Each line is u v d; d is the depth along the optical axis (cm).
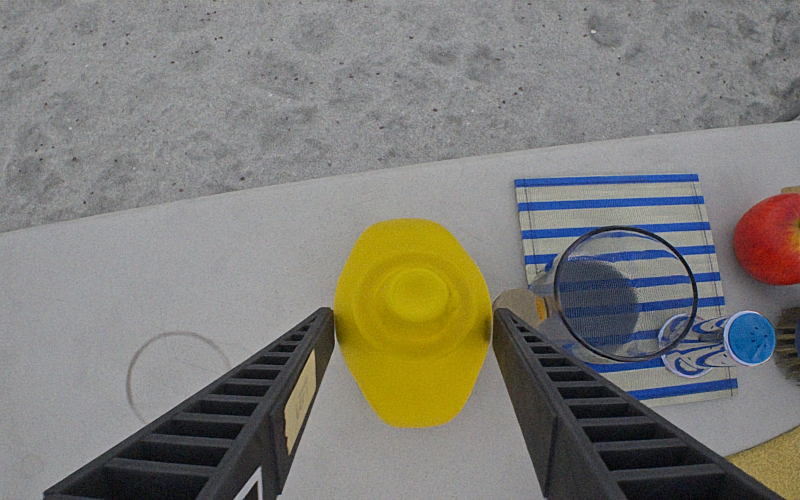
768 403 31.9
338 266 34.8
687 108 120.2
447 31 126.1
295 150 117.8
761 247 30.3
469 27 126.5
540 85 121.8
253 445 9.4
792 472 30.4
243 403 10.8
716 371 32.2
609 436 9.7
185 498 8.0
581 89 121.5
